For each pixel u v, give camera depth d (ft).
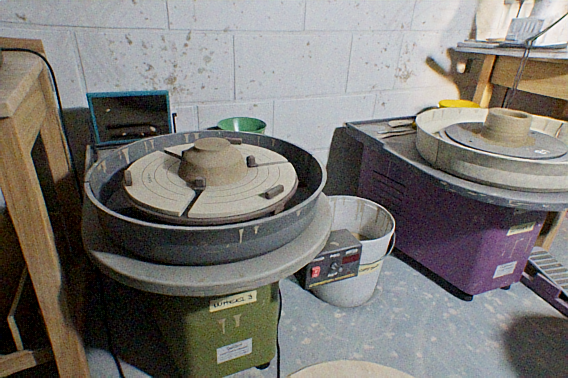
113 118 3.548
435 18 4.965
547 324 4.036
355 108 5.091
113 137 3.661
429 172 3.659
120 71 3.810
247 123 4.192
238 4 3.964
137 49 3.783
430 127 4.520
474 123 4.313
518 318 4.076
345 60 4.723
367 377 1.710
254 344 3.095
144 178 2.653
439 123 4.587
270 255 2.397
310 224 2.740
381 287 4.381
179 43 3.905
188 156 2.643
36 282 2.482
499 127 3.728
